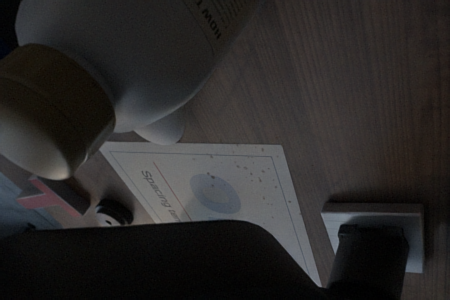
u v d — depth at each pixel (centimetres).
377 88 22.7
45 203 46.9
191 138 31.5
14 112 9.3
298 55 22.6
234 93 26.3
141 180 39.1
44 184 42.8
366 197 30.8
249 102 26.6
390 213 29.6
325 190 31.6
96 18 10.3
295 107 25.7
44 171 11.1
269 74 24.2
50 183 43.3
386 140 25.6
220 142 30.8
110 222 45.9
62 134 10.0
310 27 21.0
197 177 35.6
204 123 29.6
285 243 40.4
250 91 25.8
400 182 28.3
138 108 12.2
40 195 45.4
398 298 28.9
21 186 49.4
